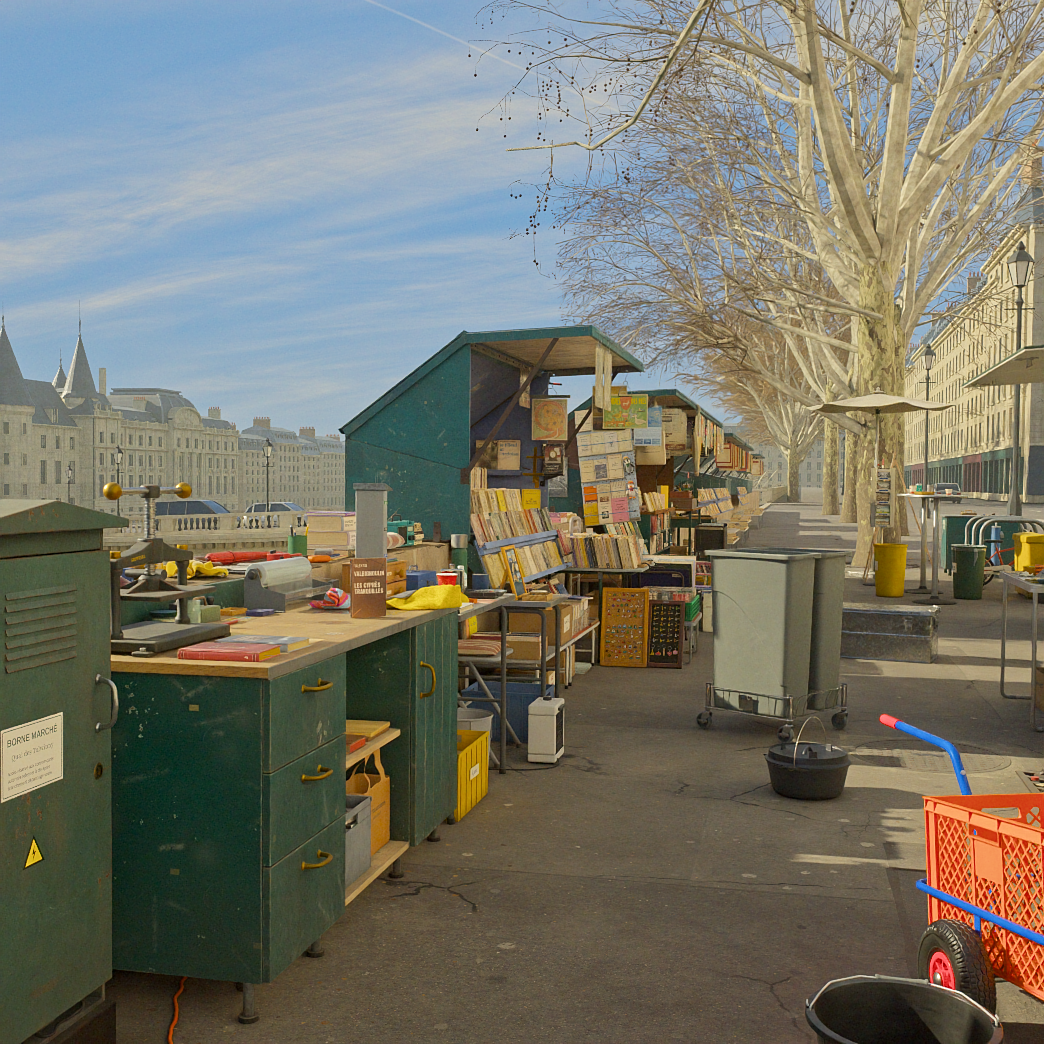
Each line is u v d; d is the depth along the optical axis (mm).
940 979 2662
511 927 3329
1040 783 4981
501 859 3926
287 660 2751
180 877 2725
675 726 6092
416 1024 2731
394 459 6334
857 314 18661
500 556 6525
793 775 4673
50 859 2378
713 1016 2785
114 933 2766
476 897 3566
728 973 3030
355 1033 2683
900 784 4955
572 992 2909
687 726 6094
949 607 12133
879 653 8440
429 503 6302
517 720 5678
